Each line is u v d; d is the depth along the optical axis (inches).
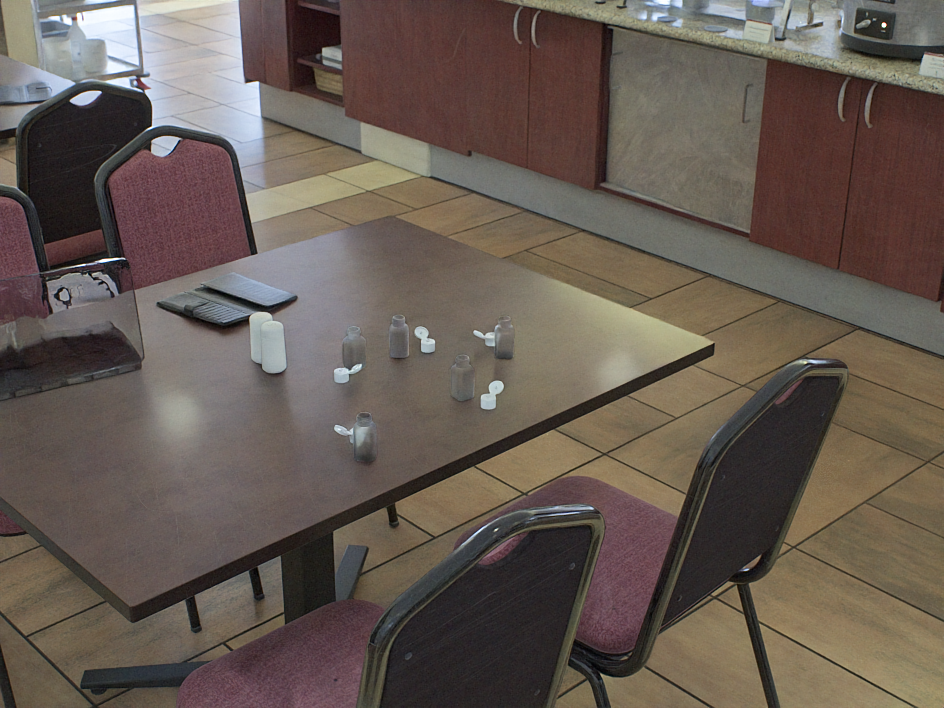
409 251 117.41
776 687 111.35
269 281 111.20
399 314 105.37
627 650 89.40
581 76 194.49
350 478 83.15
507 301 107.75
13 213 114.68
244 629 117.92
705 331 174.20
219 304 106.21
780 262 181.62
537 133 204.41
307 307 106.49
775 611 120.65
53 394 92.97
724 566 88.75
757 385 160.52
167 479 82.93
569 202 207.55
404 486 82.73
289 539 77.52
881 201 164.49
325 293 109.02
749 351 168.90
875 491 139.09
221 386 94.18
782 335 173.22
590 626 89.31
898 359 167.07
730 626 118.66
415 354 98.94
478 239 203.49
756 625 100.20
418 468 84.27
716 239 188.52
